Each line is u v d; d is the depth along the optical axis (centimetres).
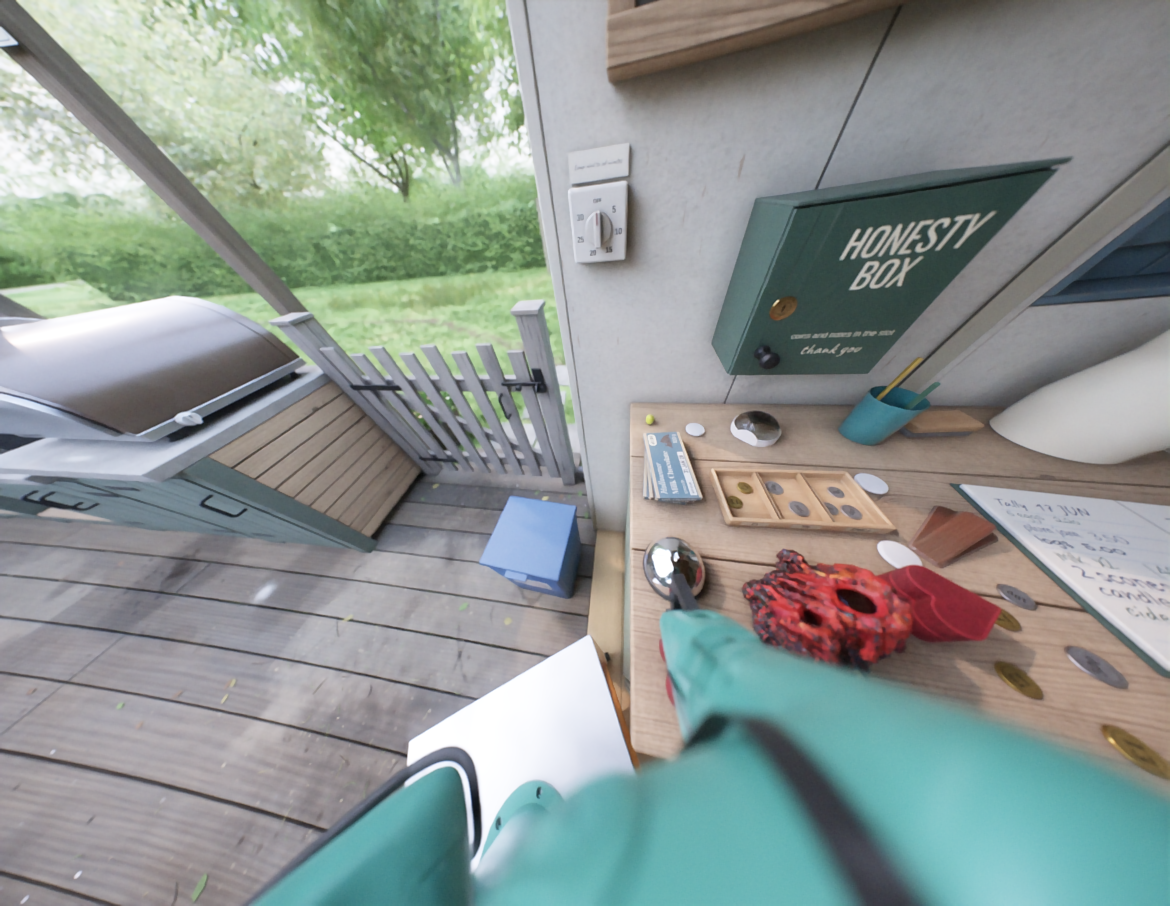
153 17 1218.4
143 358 76.3
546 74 30.1
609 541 124.5
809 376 52.4
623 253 38.5
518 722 38.7
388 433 137.9
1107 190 31.6
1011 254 36.0
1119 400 37.2
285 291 101.1
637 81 29.5
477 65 793.9
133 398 73.5
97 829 82.4
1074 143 29.6
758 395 57.5
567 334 53.0
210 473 82.0
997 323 41.8
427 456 150.7
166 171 77.4
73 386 67.7
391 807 17.4
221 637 113.1
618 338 52.2
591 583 112.2
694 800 5.7
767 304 33.0
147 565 142.4
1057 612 29.4
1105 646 27.5
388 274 886.9
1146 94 27.5
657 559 32.7
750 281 35.1
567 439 125.1
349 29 720.0
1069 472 40.6
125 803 84.9
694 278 42.6
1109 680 25.9
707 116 30.6
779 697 8.5
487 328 455.4
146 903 72.9
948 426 45.4
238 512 102.4
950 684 26.1
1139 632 27.5
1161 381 35.2
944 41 26.1
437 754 21.2
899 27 25.8
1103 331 41.2
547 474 158.8
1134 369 36.5
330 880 14.6
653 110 30.8
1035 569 32.2
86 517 156.8
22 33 63.1
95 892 75.4
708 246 39.2
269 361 97.9
